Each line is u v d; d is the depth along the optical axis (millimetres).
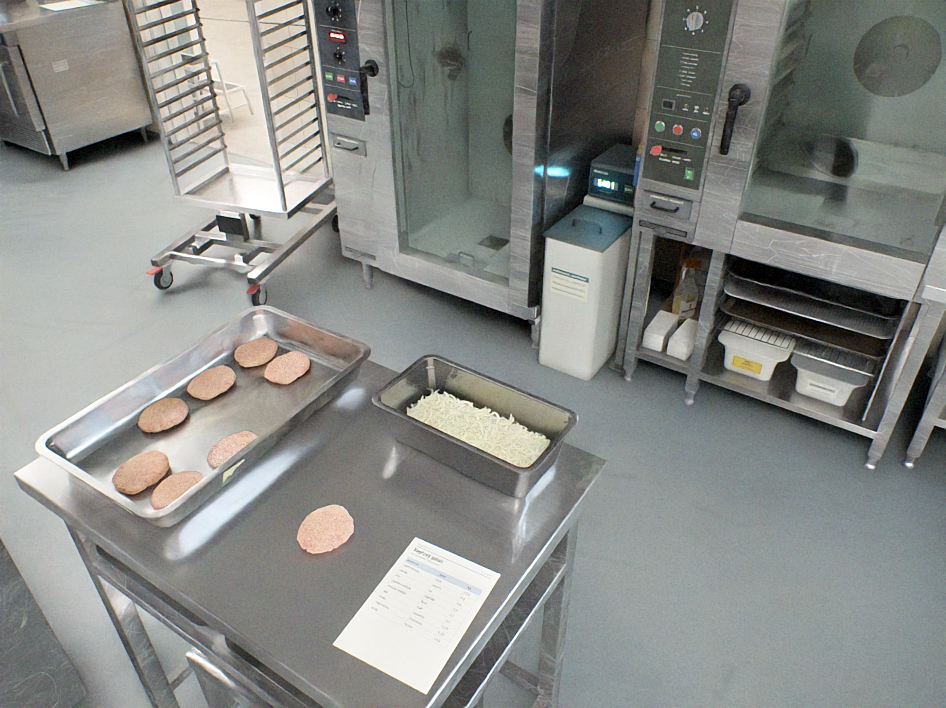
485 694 1864
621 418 2709
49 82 4348
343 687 962
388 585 1087
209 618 1063
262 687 1200
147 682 1636
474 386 1341
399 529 1173
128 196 4320
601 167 2741
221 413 1398
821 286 2442
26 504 2389
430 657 994
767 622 2024
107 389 2866
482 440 1252
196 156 4820
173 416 1367
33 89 4303
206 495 1205
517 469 1138
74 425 1293
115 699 1860
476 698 1197
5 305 3364
